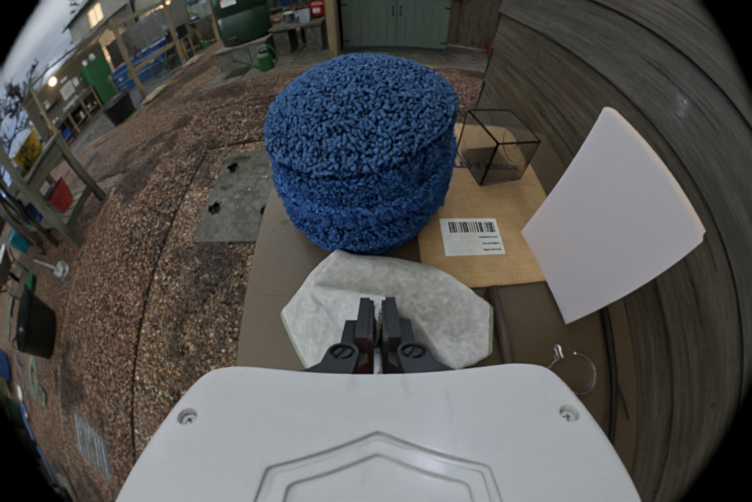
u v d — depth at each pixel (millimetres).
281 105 190
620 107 212
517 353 212
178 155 1545
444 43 2275
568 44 269
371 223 207
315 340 212
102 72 3160
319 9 2226
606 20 158
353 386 50
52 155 687
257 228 1160
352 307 153
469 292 232
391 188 188
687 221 71
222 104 1921
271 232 293
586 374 187
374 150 165
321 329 216
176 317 916
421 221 246
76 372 620
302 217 236
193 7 3138
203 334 885
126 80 3310
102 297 924
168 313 923
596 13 169
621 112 213
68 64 1762
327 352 85
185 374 783
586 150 156
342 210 203
